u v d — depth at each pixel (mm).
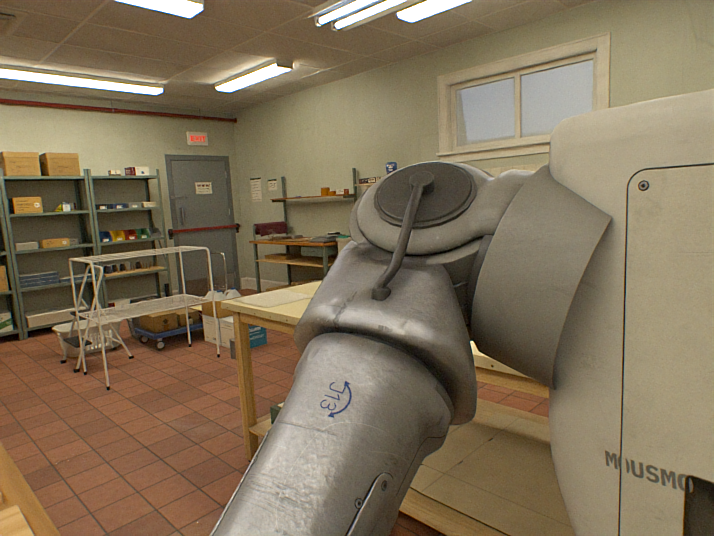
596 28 3810
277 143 6825
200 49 4415
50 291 5908
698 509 223
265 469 212
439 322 250
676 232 216
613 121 235
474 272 283
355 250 302
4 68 4516
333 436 216
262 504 199
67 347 4442
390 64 5250
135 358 4458
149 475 2473
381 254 296
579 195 254
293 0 3459
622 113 232
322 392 232
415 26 4130
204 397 3449
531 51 4186
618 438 251
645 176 223
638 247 230
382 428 222
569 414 276
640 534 246
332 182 6151
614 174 236
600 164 242
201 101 6576
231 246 7640
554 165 268
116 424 3092
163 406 3331
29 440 2936
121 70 4931
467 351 253
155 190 6738
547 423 2367
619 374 247
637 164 227
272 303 2327
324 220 6357
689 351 218
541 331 252
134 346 4853
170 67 4922
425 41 4548
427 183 295
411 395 234
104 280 5924
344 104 5818
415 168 324
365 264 287
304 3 3522
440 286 264
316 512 195
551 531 1608
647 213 224
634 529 249
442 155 4918
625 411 245
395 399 231
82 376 4042
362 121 5655
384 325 251
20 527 736
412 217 276
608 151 238
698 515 223
